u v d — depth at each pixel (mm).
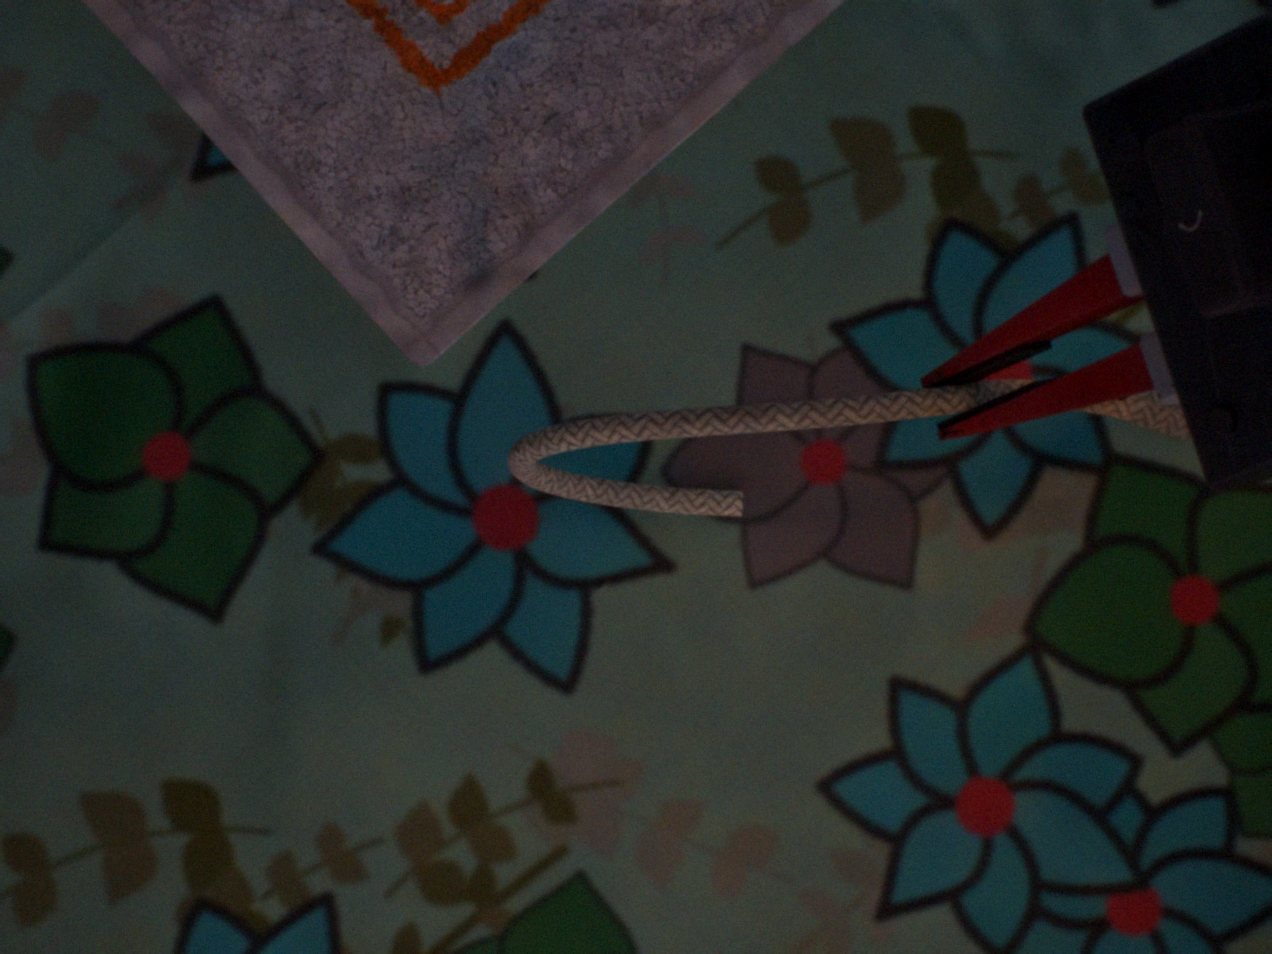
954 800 815
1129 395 713
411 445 827
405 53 837
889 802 815
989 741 818
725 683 819
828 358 831
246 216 835
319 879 811
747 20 839
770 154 838
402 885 811
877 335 832
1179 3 845
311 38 837
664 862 812
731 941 810
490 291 828
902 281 834
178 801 813
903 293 834
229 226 834
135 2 838
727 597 822
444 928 810
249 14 838
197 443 826
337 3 839
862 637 821
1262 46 639
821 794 815
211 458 826
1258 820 816
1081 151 839
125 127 838
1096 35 844
